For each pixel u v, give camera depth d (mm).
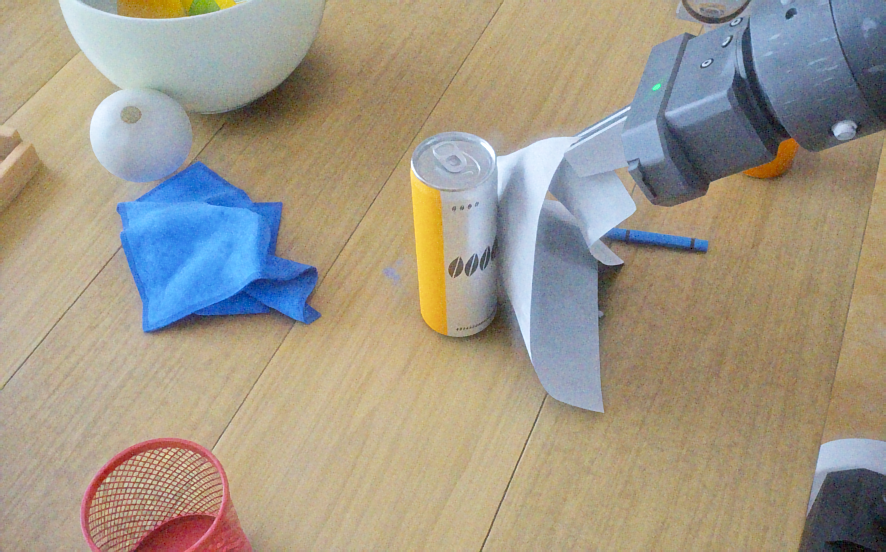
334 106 964
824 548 1247
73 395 754
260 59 865
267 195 887
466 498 686
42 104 982
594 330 770
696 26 1025
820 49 504
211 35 828
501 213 722
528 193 669
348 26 1047
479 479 695
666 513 674
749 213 851
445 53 1011
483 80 981
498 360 761
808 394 731
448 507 682
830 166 885
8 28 1068
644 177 557
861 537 1233
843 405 1607
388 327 786
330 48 1024
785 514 670
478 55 1007
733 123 539
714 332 771
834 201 857
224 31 830
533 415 728
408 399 741
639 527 668
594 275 794
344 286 815
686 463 698
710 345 763
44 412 745
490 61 1000
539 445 711
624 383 743
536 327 772
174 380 760
